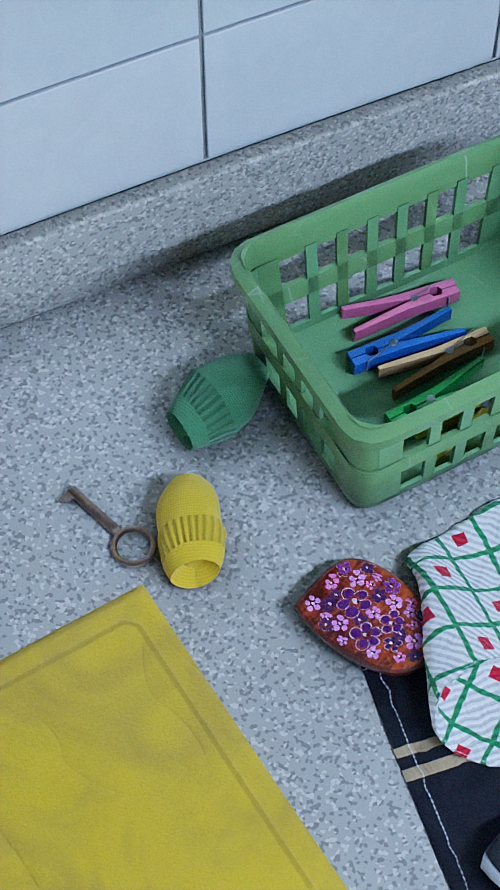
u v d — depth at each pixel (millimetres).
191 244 1036
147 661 893
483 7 997
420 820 849
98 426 980
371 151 1043
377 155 1049
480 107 1058
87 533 941
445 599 887
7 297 995
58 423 981
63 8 848
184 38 905
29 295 1003
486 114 1067
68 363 1004
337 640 888
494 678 886
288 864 832
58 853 835
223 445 972
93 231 983
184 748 866
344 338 1009
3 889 825
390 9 962
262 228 1056
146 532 936
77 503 951
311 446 972
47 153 928
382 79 1009
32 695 882
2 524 944
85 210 978
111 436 976
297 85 979
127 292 1033
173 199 993
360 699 886
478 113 1062
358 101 1016
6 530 942
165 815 846
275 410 985
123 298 1031
